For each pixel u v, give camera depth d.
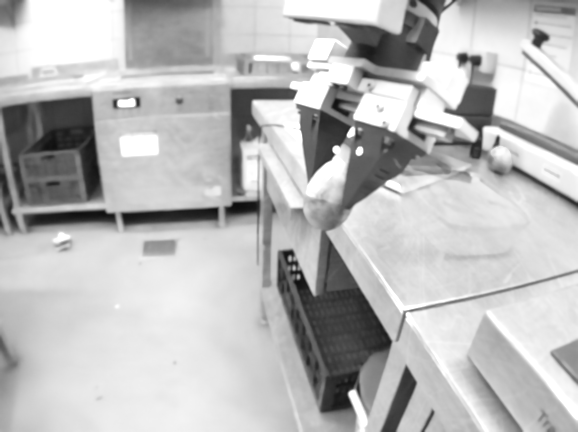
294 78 2.018
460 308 0.329
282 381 1.295
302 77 2.094
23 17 2.105
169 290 1.734
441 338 0.294
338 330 1.254
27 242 2.007
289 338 1.231
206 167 2.101
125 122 1.896
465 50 1.052
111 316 1.536
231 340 1.472
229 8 2.433
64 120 2.499
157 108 1.900
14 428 0.953
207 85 1.907
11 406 1.029
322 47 0.313
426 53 0.255
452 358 0.273
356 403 0.712
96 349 1.352
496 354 0.225
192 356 1.379
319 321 1.311
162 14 2.252
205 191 2.159
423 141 0.244
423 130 0.229
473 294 0.348
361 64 0.253
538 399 0.182
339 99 0.307
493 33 0.972
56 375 1.200
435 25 0.264
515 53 0.900
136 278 1.798
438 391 0.269
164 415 1.122
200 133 2.012
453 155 0.771
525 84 0.884
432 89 0.224
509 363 0.212
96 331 1.442
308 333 1.030
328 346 1.185
